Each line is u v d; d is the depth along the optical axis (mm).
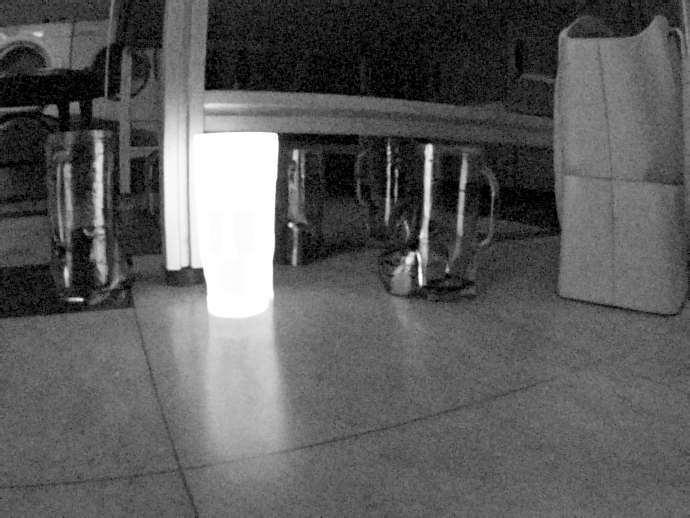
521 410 290
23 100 2470
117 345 384
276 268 690
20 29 2553
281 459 240
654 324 441
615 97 393
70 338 391
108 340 394
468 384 330
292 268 691
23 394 280
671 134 395
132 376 328
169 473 220
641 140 397
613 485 204
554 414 282
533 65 1910
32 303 486
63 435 240
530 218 1384
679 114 473
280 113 610
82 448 231
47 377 311
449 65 2519
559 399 301
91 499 190
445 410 294
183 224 580
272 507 201
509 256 797
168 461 230
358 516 197
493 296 554
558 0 1435
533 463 232
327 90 4591
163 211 562
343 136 4743
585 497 199
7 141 2670
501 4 1660
